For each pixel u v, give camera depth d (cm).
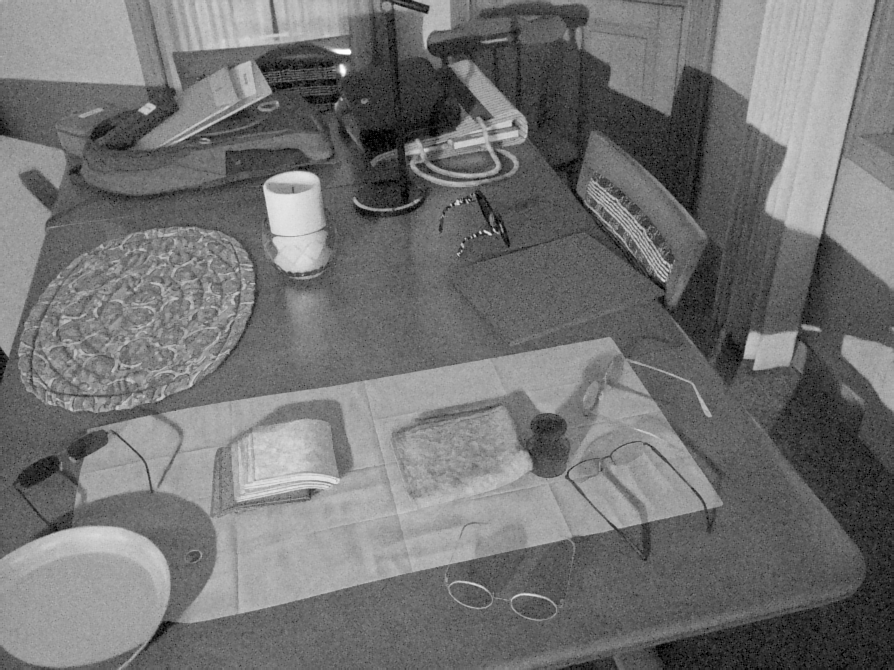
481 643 95.2
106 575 104.1
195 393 133.1
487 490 113.0
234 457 117.8
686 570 102.0
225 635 97.5
